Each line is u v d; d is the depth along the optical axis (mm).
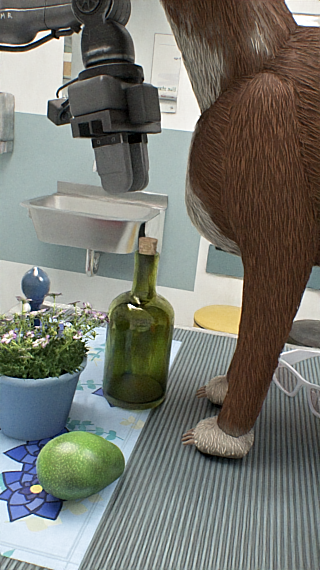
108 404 605
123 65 512
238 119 428
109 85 498
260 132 422
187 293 2215
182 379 686
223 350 790
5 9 546
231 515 453
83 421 566
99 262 2258
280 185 428
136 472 495
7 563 381
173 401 629
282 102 415
